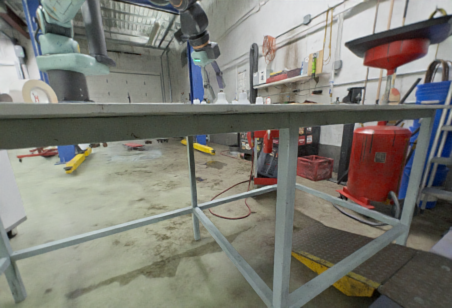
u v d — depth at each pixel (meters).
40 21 0.553
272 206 1.859
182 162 3.821
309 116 0.490
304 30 2.911
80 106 0.164
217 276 1.062
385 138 1.448
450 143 1.573
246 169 3.177
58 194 2.336
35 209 1.952
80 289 1.007
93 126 0.274
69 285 1.034
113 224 1.625
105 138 0.283
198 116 0.346
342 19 2.459
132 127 0.298
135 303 0.921
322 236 1.298
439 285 0.779
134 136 0.302
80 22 7.182
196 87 5.165
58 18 0.521
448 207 1.736
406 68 2.000
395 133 1.419
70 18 0.537
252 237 1.394
